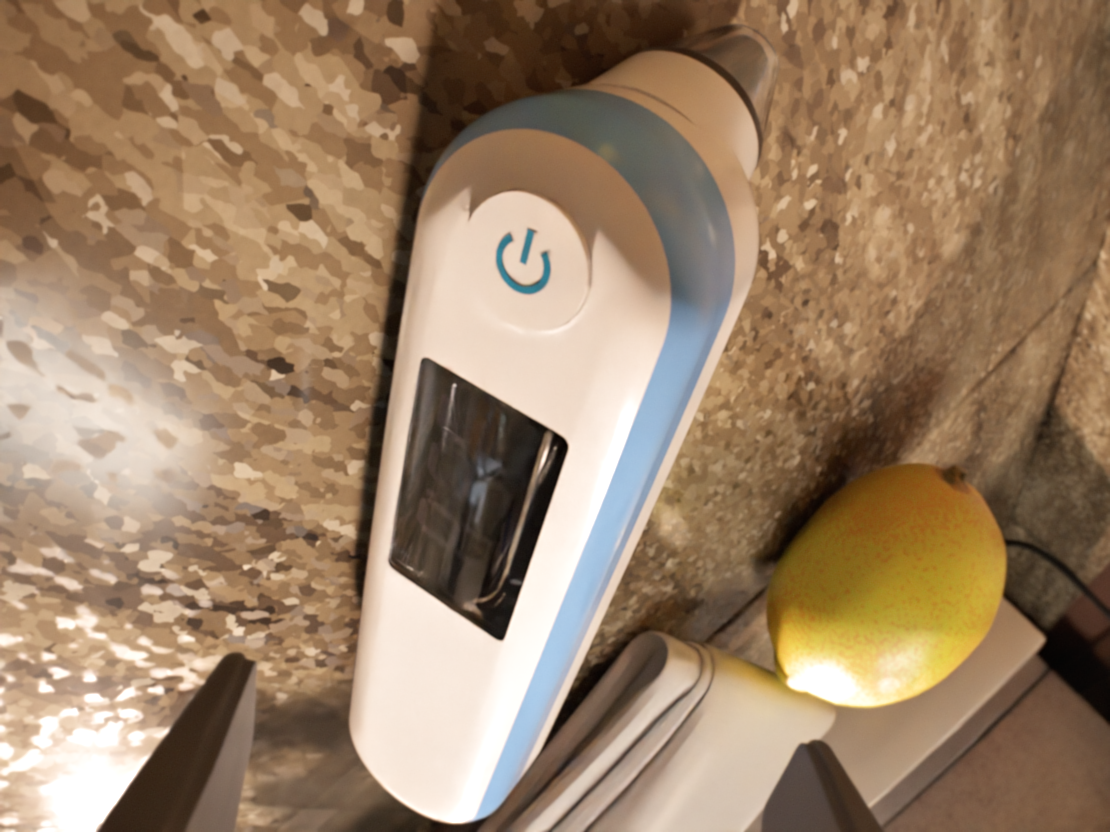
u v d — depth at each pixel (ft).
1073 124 0.682
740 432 0.672
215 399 0.348
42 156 0.239
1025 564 2.072
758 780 0.998
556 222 0.260
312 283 0.340
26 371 0.284
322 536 0.451
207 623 0.441
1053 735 2.133
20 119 0.227
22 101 0.224
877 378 0.777
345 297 0.355
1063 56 0.588
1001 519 1.873
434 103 0.316
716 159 0.285
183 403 0.339
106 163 0.255
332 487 0.430
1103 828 1.969
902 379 0.821
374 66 0.291
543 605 0.360
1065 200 0.789
